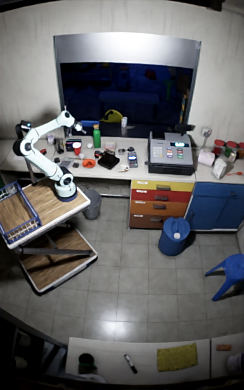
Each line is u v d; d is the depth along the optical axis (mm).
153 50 1853
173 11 1464
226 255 2462
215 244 2574
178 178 2060
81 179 2881
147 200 2286
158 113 4779
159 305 2075
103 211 2910
